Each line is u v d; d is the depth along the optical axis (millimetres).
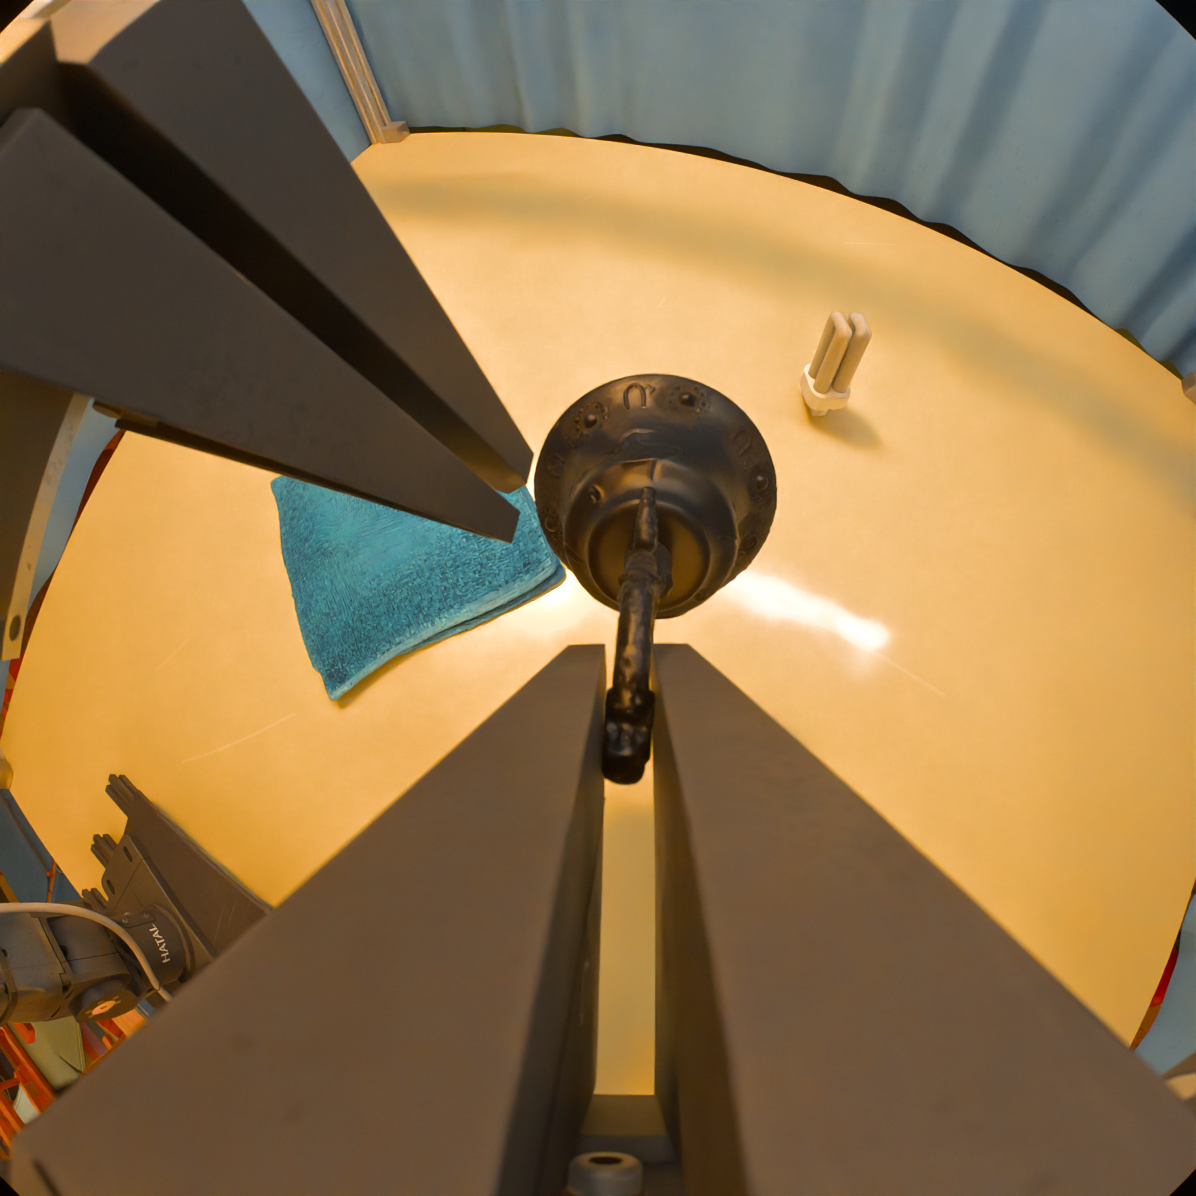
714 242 461
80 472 460
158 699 387
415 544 387
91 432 456
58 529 437
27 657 420
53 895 732
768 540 374
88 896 322
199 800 360
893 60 299
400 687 370
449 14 390
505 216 499
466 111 549
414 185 541
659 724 73
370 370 66
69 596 432
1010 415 385
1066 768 305
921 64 292
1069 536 352
